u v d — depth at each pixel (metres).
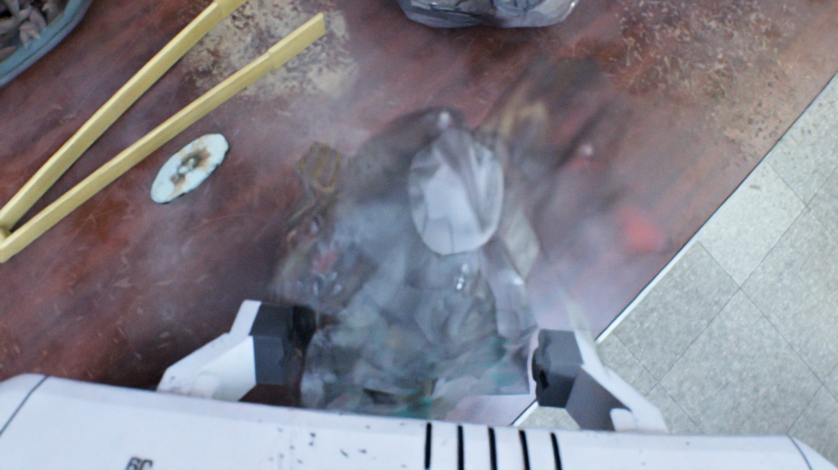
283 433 0.118
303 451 0.114
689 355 1.232
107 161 0.287
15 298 0.264
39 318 0.264
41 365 0.258
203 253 0.282
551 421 1.162
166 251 0.280
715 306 1.269
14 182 0.278
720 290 1.280
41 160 0.283
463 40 0.330
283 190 0.295
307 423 0.121
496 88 0.325
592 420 0.158
